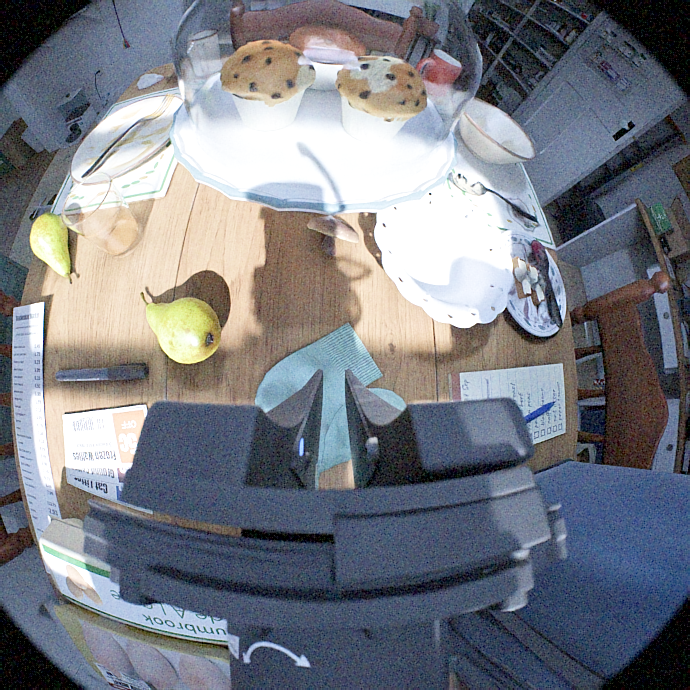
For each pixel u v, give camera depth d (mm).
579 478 216
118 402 213
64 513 171
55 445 185
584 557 104
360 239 285
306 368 251
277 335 254
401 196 177
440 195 259
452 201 262
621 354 303
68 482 181
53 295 207
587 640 55
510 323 308
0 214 720
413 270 283
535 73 1218
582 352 387
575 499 173
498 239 263
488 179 343
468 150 348
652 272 663
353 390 109
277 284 261
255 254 262
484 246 270
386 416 76
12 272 641
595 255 1225
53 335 203
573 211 1409
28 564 244
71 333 209
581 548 112
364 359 263
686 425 471
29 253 789
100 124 224
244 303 252
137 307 231
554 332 304
